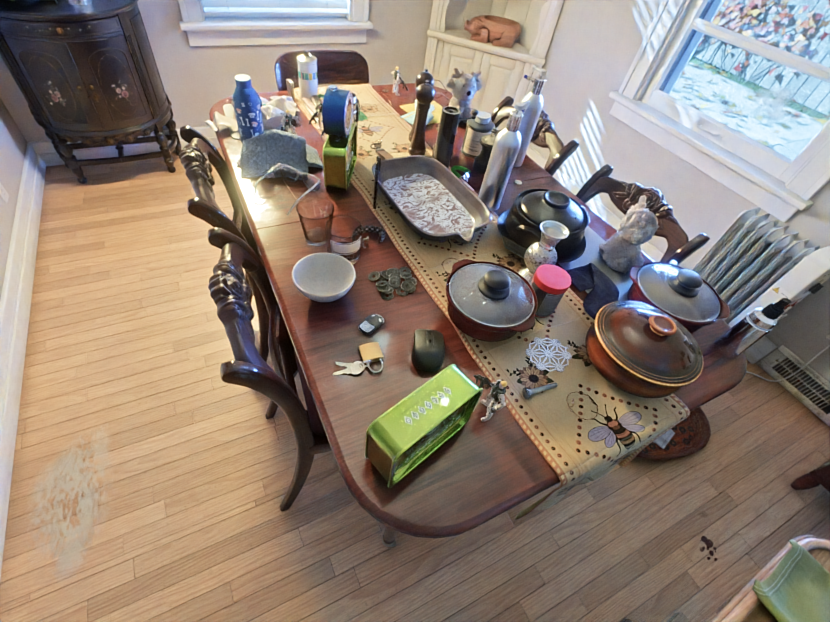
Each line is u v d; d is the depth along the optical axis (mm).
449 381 626
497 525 1326
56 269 1813
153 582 1128
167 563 1159
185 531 1215
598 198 2463
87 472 1290
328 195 1113
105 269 1845
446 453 675
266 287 1000
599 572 1271
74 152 2299
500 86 2751
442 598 1180
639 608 1220
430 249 1011
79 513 1214
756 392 1811
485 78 2750
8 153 1932
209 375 1559
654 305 861
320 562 1203
